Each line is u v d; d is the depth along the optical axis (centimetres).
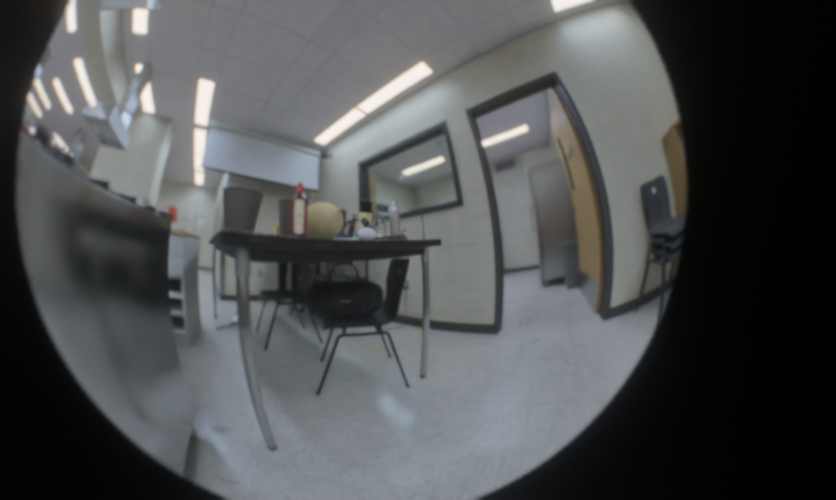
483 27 133.8
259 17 132.6
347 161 328.1
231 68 185.4
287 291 178.3
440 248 182.2
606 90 60.0
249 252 52.6
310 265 188.7
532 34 115.2
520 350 77.2
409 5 128.2
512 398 38.0
